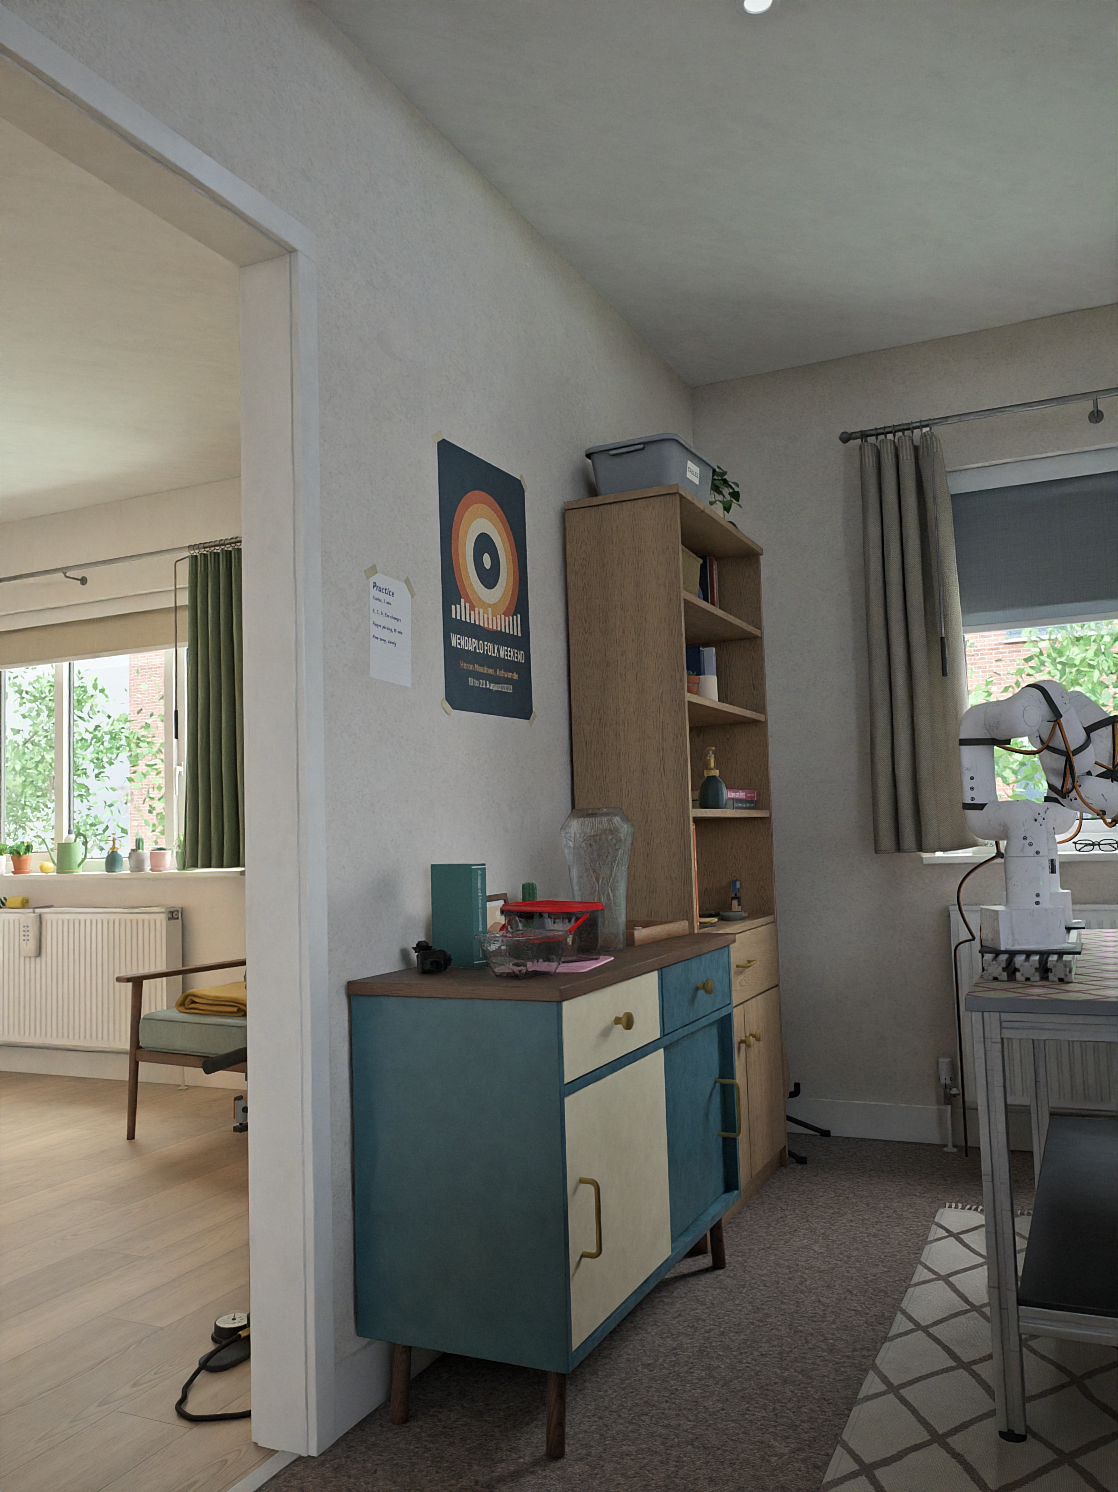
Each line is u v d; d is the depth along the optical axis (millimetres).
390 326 2400
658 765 2935
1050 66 2484
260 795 2059
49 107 1667
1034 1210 2339
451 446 2598
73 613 5503
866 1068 3824
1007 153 2803
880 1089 3801
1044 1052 3053
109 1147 3990
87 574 5426
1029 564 3774
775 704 4021
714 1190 2658
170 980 4945
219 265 3222
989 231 3172
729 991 2769
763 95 2551
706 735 3680
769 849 3575
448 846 2479
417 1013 2033
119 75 1753
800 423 4042
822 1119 3859
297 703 2045
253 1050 2033
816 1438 1947
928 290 3512
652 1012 2309
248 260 2123
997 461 3773
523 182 2861
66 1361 2332
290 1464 1918
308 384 2102
